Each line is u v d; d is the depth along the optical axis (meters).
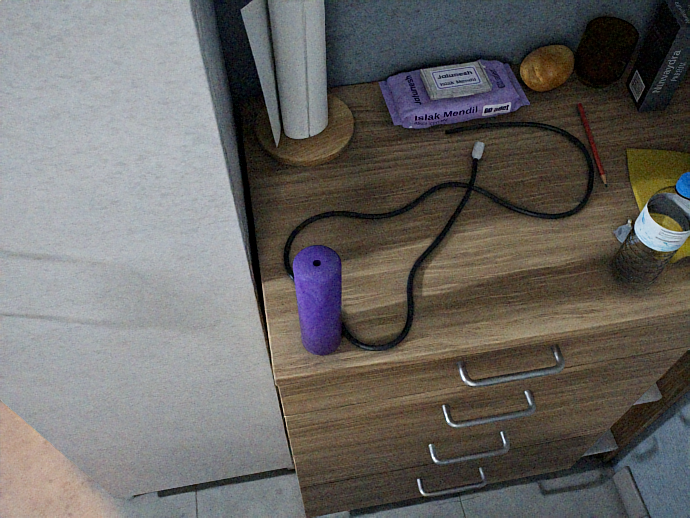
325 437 0.971
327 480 1.165
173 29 0.490
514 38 1.001
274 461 1.385
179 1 0.472
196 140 0.587
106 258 0.705
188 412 1.088
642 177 0.899
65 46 0.485
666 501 1.319
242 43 0.920
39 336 0.810
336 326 0.704
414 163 0.918
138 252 0.706
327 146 0.915
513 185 0.895
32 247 0.668
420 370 0.825
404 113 0.929
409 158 0.923
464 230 0.851
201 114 0.563
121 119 0.552
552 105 0.985
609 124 0.962
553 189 0.891
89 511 1.473
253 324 0.882
